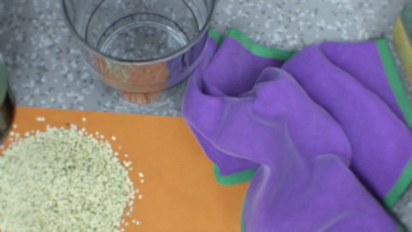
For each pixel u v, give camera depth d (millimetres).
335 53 603
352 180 551
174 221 572
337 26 618
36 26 615
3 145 587
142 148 588
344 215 553
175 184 580
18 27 615
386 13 621
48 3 621
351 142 586
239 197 578
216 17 619
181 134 591
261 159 539
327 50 604
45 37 613
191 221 573
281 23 618
